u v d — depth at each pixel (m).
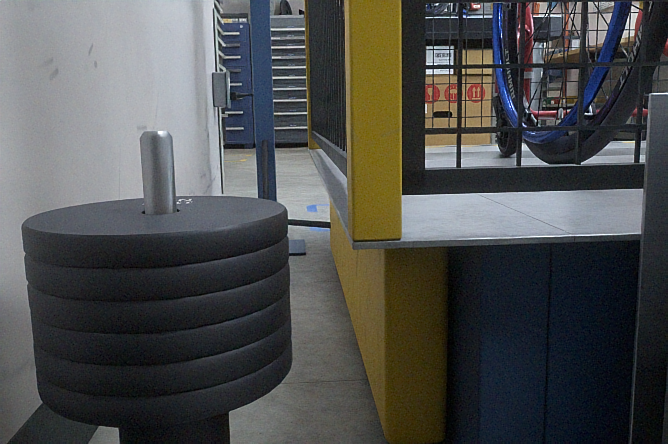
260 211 0.486
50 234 0.413
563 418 0.553
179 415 0.423
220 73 1.939
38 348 0.452
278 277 0.471
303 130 7.221
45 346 0.436
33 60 0.601
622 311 0.540
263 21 1.622
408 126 0.492
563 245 0.527
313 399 0.816
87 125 0.753
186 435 0.484
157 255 0.403
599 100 5.333
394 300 0.609
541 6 7.465
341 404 0.801
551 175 0.506
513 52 1.222
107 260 0.401
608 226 0.540
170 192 0.487
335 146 0.898
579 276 0.532
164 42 1.228
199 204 0.532
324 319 1.135
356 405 0.797
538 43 3.263
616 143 1.848
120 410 0.418
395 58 0.473
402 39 0.481
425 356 0.621
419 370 0.623
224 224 0.430
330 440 0.712
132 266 0.403
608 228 0.531
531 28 1.437
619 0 0.493
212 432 0.500
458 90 0.500
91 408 0.422
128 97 0.945
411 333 0.616
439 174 0.500
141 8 1.046
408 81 0.487
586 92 0.833
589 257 0.530
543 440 0.558
